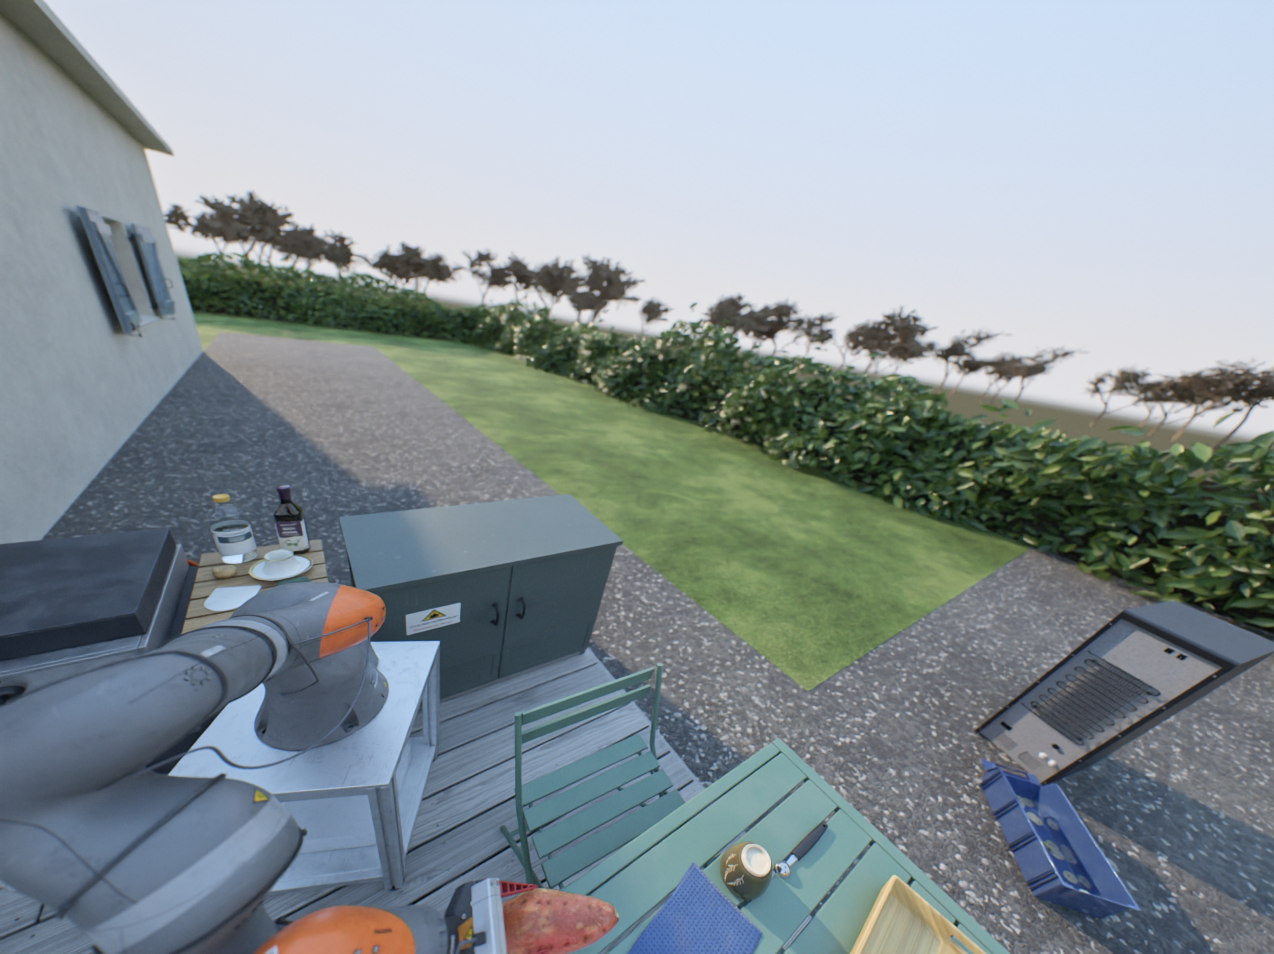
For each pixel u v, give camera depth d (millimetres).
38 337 2535
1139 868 1543
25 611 859
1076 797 1779
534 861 1267
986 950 758
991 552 4307
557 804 1084
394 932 455
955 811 1634
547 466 4586
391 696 1018
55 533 2301
